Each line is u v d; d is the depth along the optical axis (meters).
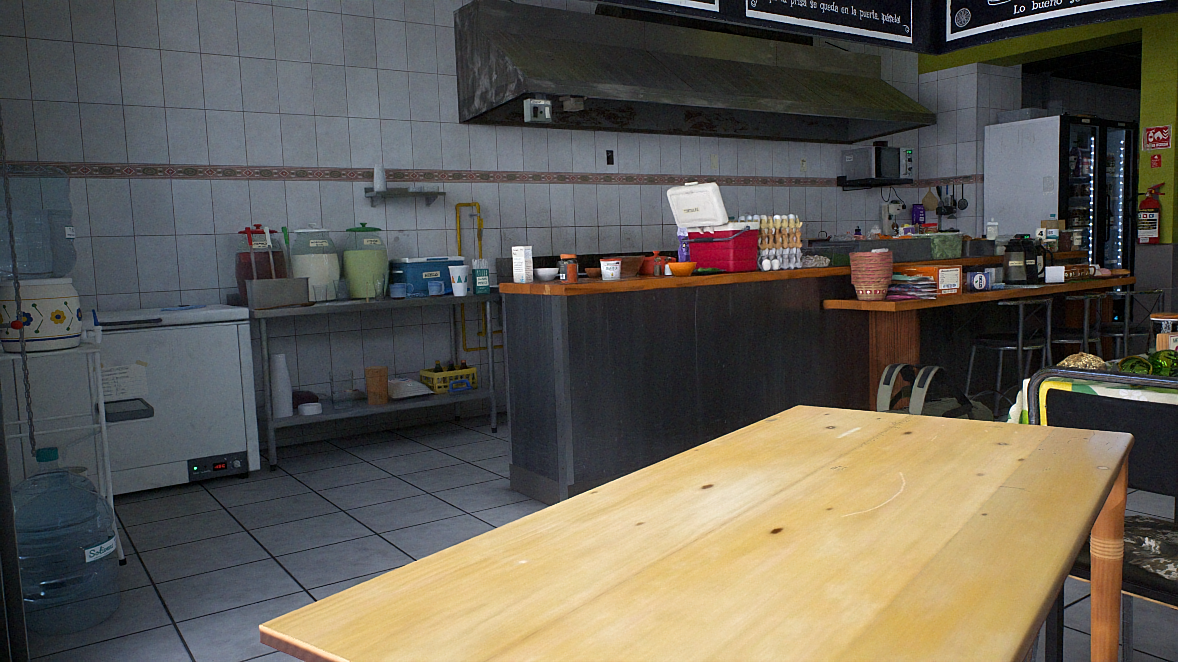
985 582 0.841
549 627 0.777
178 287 4.732
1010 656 0.697
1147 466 1.566
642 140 6.460
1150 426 1.548
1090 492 1.115
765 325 4.169
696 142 6.759
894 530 0.999
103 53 4.465
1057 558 0.895
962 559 0.902
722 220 4.005
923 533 0.985
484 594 0.857
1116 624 1.426
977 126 7.842
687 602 0.820
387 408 4.842
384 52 5.304
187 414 4.165
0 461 2.198
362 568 3.063
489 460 4.570
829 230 7.694
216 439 4.246
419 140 5.467
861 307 4.260
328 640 0.767
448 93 5.559
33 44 4.293
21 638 2.247
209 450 4.231
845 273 4.432
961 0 5.554
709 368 3.980
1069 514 1.032
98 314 4.196
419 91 5.447
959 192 8.032
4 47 4.227
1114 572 1.414
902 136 8.194
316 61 5.076
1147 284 6.788
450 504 3.800
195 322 4.160
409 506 3.793
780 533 1.003
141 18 4.553
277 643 0.791
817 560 0.914
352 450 4.924
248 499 3.998
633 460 3.762
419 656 0.730
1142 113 6.720
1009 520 1.018
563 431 3.564
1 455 2.198
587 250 6.241
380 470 4.445
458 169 5.630
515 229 5.896
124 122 4.539
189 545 3.381
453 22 5.548
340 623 0.802
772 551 0.946
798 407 1.749
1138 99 10.781
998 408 5.116
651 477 1.264
